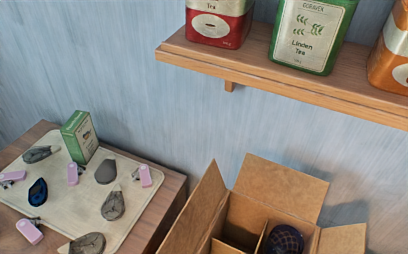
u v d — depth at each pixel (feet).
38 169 2.618
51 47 2.434
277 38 1.178
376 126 1.683
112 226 2.259
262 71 1.145
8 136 4.082
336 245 1.560
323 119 1.801
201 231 1.646
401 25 0.988
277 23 1.147
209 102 2.099
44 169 2.621
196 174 2.744
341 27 1.043
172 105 2.278
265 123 2.011
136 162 2.735
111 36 2.080
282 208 1.807
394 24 1.033
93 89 2.563
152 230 2.264
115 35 2.058
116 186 2.481
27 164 2.652
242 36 1.297
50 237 2.178
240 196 1.880
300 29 1.107
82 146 2.550
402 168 1.789
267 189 1.848
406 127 1.039
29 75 2.849
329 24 1.047
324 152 1.961
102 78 2.417
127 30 1.985
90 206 2.375
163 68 2.072
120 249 2.142
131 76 2.259
